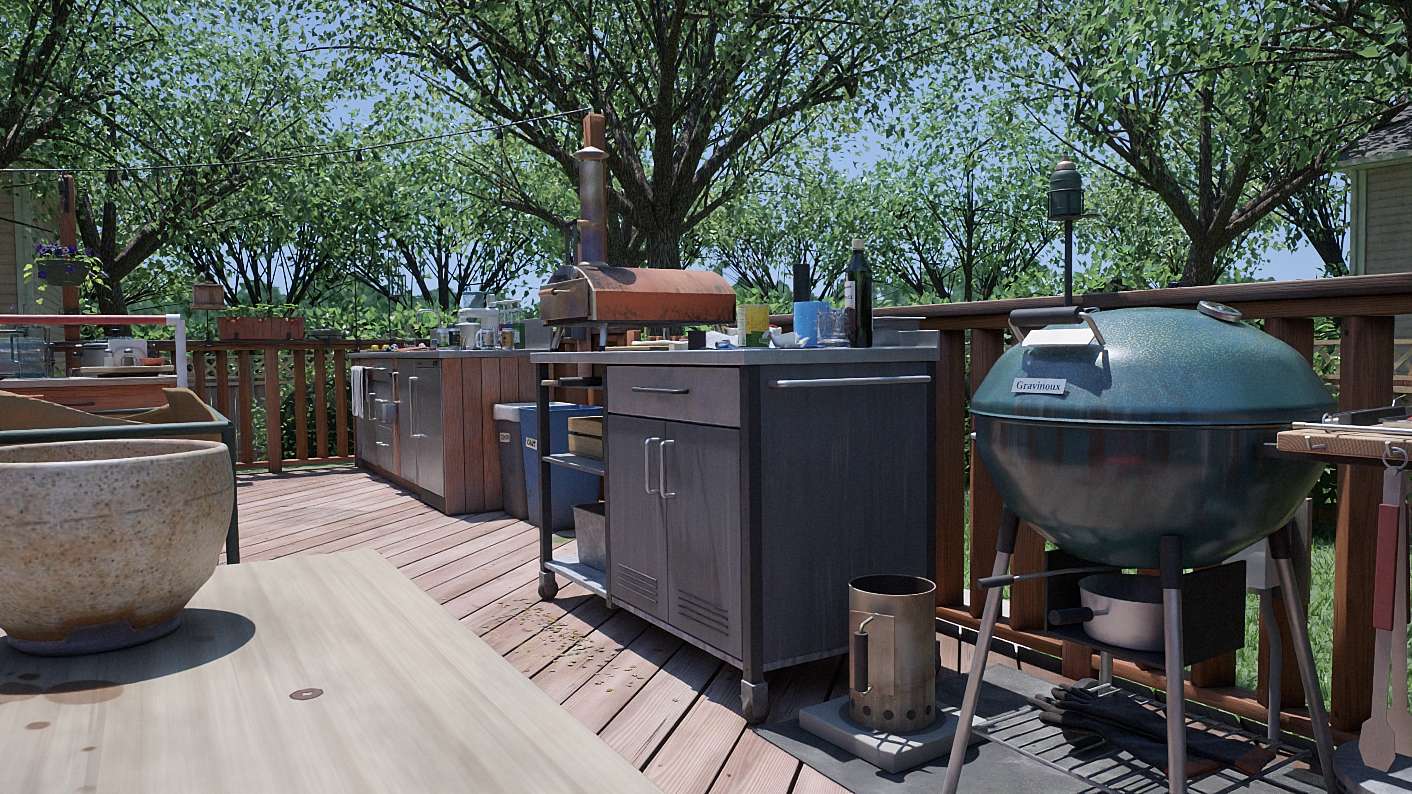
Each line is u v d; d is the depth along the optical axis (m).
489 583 3.537
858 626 1.986
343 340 7.202
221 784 0.209
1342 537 1.859
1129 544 1.452
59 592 0.283
